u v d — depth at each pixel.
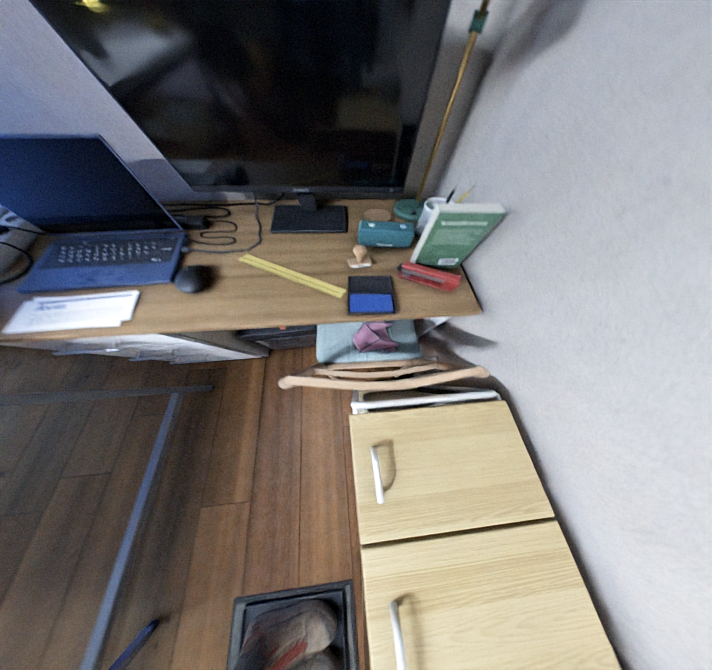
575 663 0.246
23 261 0.481
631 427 0.245
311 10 0.256
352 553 0.765
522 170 0.351
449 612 0.261
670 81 0.191
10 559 0.723
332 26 0.268
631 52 0.213
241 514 0.804
